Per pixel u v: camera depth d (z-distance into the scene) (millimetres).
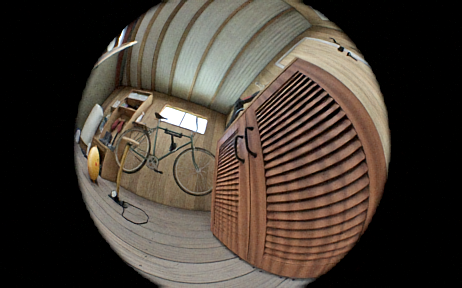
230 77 1617
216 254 201
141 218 259
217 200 492
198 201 1221
